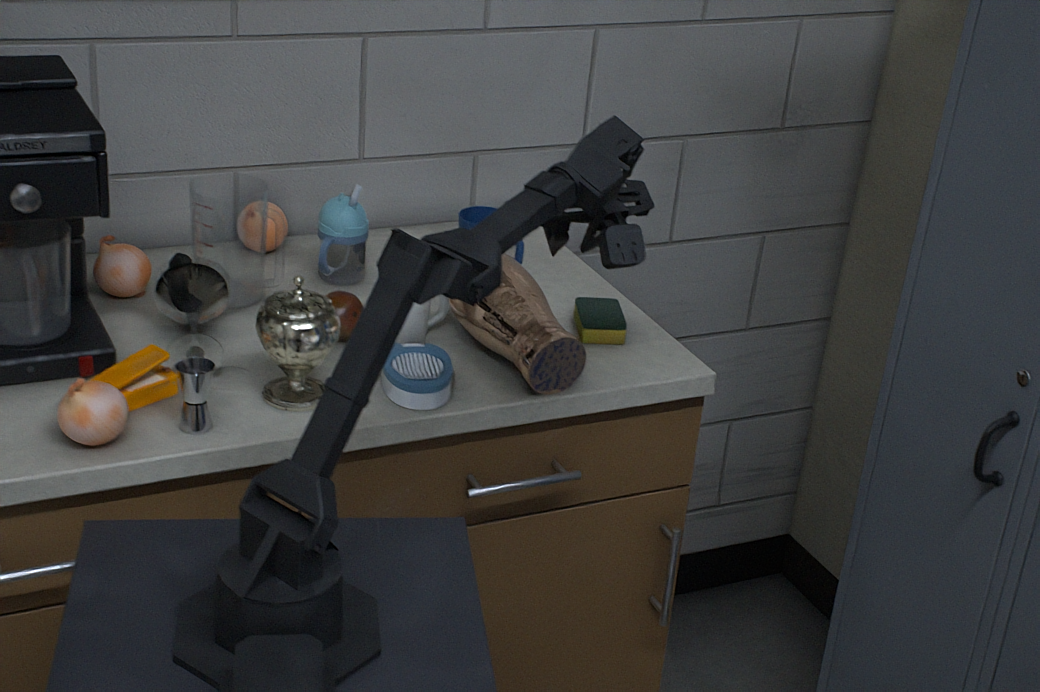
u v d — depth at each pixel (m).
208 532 1.720
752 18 2.636
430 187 2.508
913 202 2.772
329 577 1.521
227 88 2.286
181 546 1.691
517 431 2.037
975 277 1.997
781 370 3.040
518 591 2.168
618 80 2.574
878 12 2.748
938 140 2.030
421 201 2.513
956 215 2.015
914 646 2.207
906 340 2.135
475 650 1.569
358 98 2.383
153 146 2.277
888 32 2.777
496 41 2.443
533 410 2.010
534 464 2.076
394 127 2.432
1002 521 2.010
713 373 2.123
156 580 1.632
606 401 2.058
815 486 3.152
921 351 2.110
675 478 2.203
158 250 2.335
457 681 1.522
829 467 3.100
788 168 2.818
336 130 2.391
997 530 2.021
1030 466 1.952
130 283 2.141
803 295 2.975
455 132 2.483
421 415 1.941
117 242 2.319
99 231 2.300
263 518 1.502
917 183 2.757
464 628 1.600
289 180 2.394
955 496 2.085
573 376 2.025
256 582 1.504
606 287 2.358
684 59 2.613
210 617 1.568
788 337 3.008
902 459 2.176
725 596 3.206
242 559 1.537
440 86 2.435
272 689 1.407
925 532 2.151
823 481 3.125
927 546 2.152
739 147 2.747
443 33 2.397
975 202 1.981
